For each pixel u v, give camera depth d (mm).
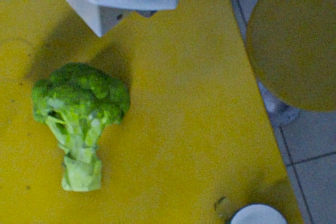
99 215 1017
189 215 1024
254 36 1429
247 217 932
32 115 1052
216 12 1112
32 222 1010
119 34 1093
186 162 1045
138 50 1088
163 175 1038
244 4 1938
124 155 1043
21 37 1084
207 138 1056
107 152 1043
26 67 1072
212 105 1070
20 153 1036
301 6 1454
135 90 1070
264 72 1410
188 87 1076
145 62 1083
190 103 1069
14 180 1025
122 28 1096
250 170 1046
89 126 978
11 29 1087
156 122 1059
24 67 1071
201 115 1065
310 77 1414
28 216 1012
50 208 1017
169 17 1105
